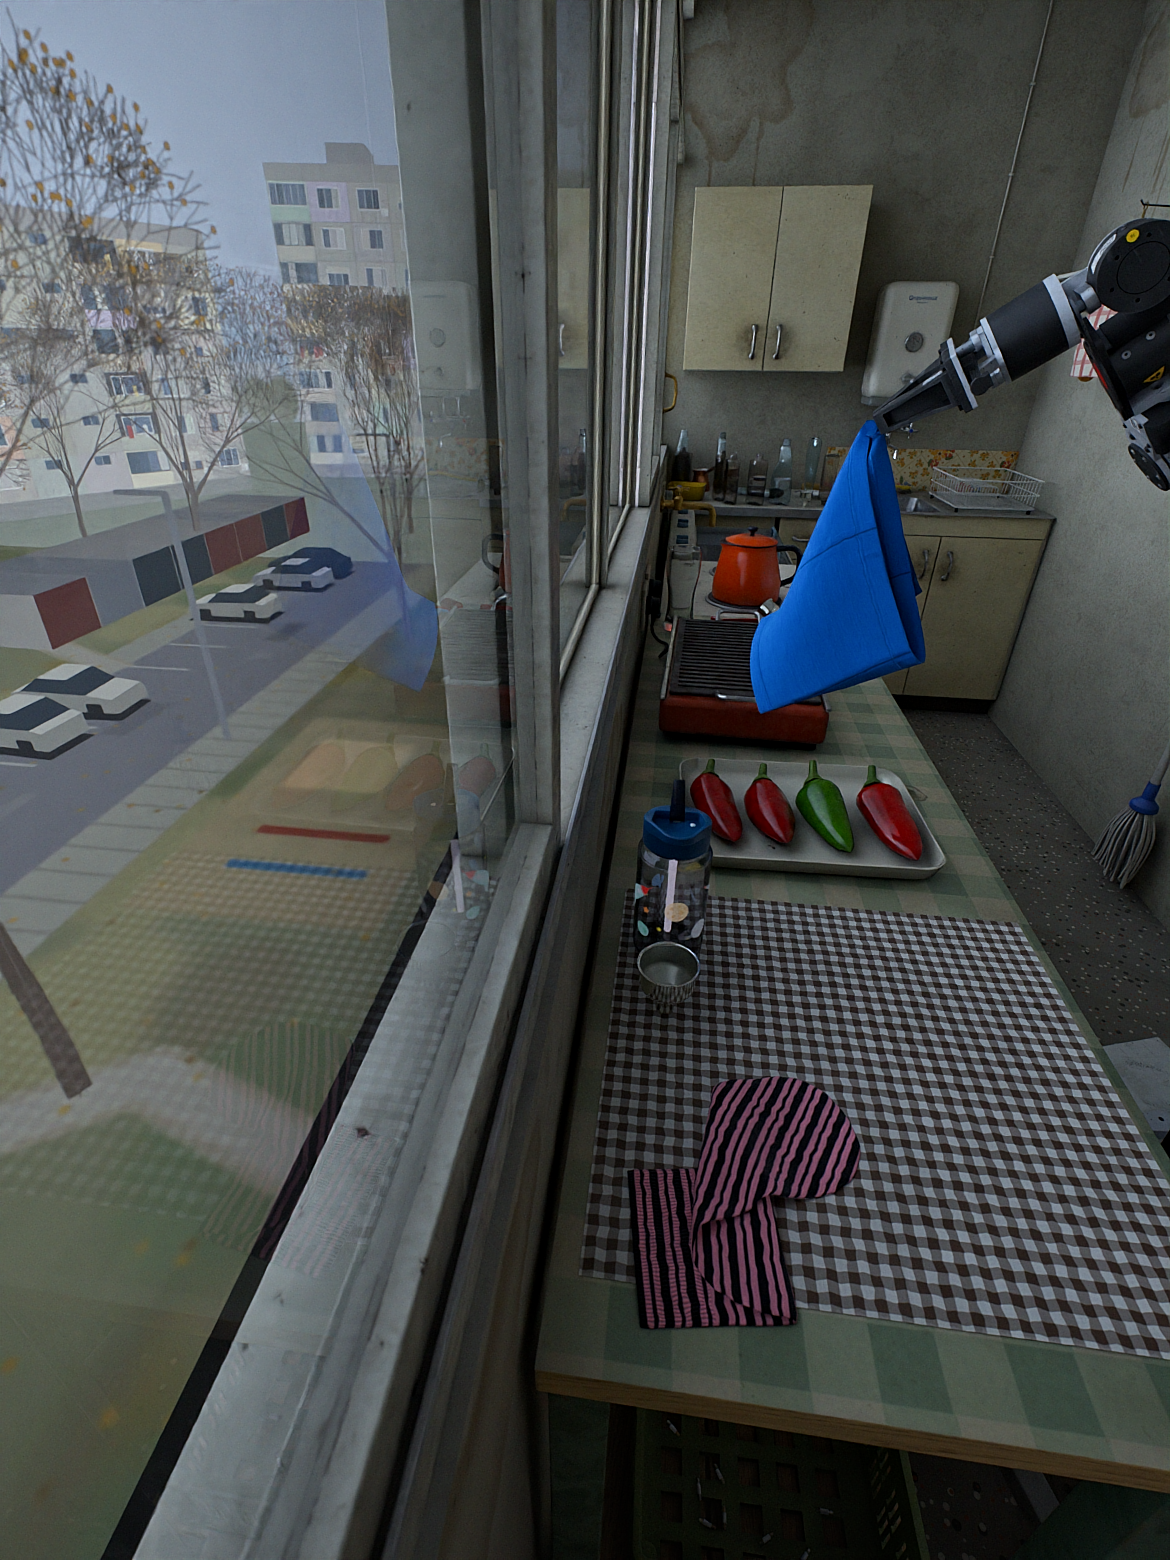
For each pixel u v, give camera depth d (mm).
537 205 364
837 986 688
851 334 2990
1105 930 2027
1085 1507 508
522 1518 528
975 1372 429
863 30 2550
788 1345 440
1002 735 3072
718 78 2659
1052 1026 651
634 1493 773
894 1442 416
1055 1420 410
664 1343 440
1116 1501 477
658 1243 486
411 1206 300
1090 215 2695
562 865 559
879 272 2878
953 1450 412
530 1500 574
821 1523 868
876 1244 490
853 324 2972
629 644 1131
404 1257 284
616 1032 640
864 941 744
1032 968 713
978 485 2852
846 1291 465
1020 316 563
